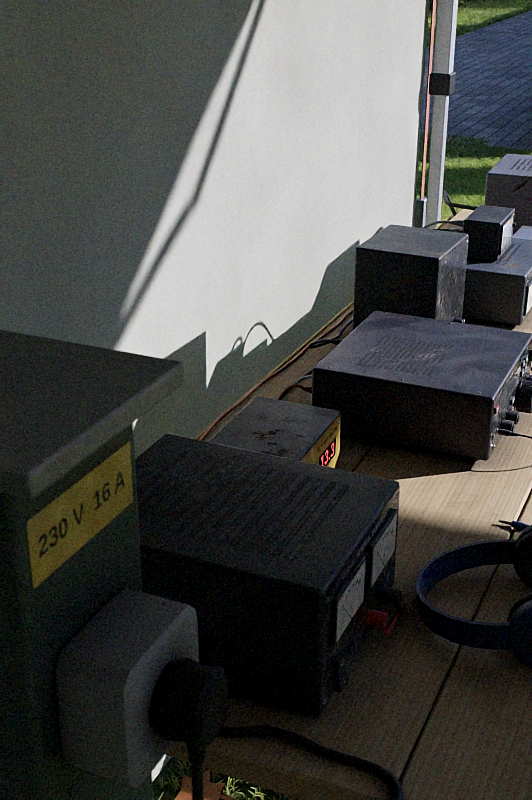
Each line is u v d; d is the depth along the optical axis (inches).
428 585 41.47
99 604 24.32
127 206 55.25
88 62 49.57
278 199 73.89
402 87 94.30
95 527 23.53
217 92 62.65
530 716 35.09
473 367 52.72
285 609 33.49
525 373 56.53
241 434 47.09
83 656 22.79
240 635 34.68
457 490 48.96
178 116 58.90
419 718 34.99
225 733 34.09
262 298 74.40
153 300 59.82
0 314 46.82
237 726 34.64
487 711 35.31
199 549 34.85
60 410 21.56
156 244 59.06
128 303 57.08
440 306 61.91
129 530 25.04
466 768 32.94
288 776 32.84
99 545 23.86
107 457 23.52
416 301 61.58
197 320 65.43
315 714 34.62
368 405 52.15
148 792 28.57
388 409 51.78
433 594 41.42
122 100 53.02
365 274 62.39
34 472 19.27
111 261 54.55
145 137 55.89
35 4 45.36
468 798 31.81
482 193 225.77
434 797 31.85
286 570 33.73
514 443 53.35
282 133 72.52
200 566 34.28
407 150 99.12
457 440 50.86
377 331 57.30
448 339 56.22
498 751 33.61
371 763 32.75
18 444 20.16
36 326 49.26
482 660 37.74
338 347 55.15
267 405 49.90
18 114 45.57
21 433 20.59
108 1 50.36
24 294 48.07
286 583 33.15
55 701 23.25
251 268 71.77
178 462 40.42
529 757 33.37
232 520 36.53
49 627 22.50
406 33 92.78
